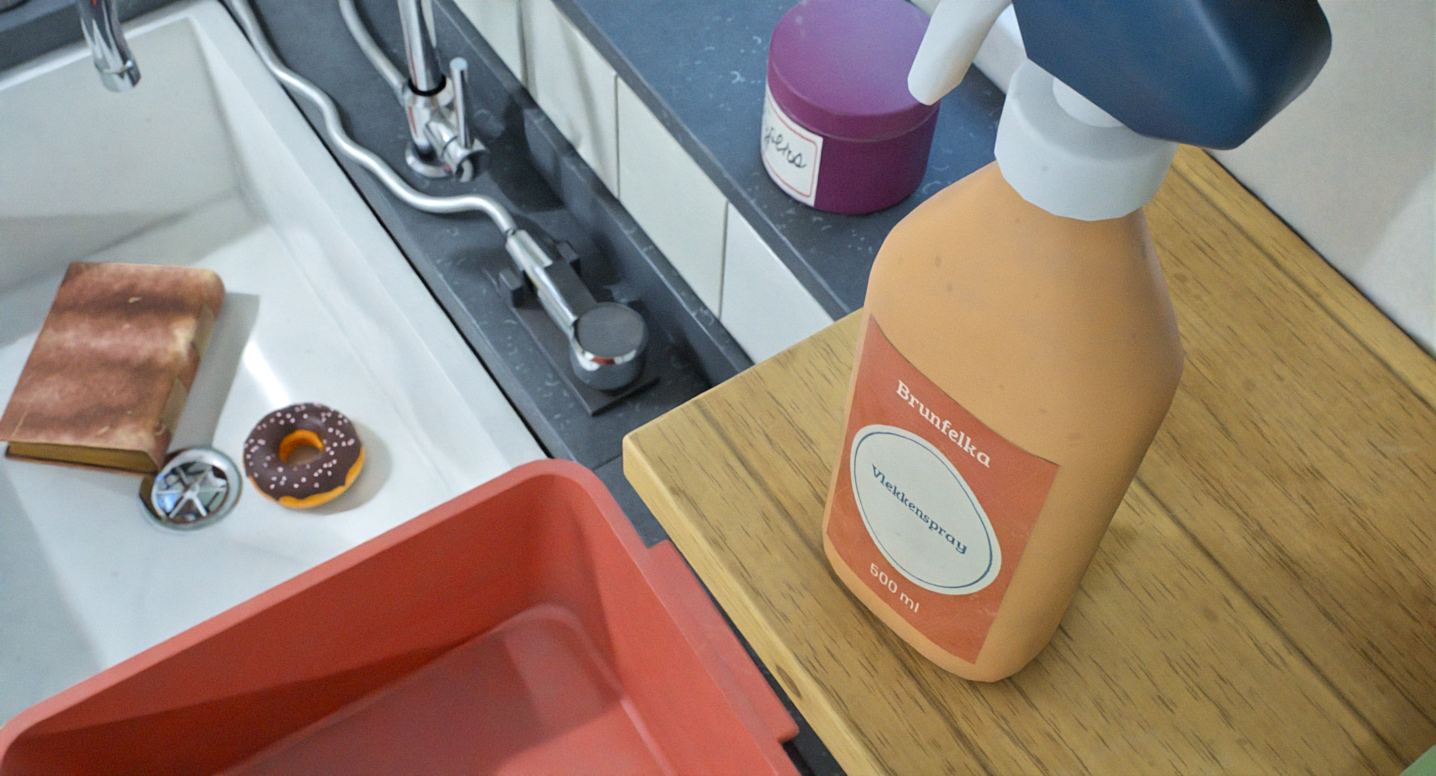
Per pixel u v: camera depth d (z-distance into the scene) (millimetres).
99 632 1343
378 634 972
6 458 1430
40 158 1438
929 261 367
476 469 1279
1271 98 277
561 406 1153
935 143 963
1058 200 323
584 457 1130
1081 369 353
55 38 1377
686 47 1001
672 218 1103
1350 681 489
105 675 872
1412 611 503
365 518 1409
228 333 1513
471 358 1224
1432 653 495
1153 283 352
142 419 1400
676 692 940
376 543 921
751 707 872
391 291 1257
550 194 1260
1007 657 467
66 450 1413
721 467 525
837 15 900
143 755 927
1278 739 479
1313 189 574
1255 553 513
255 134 1423
